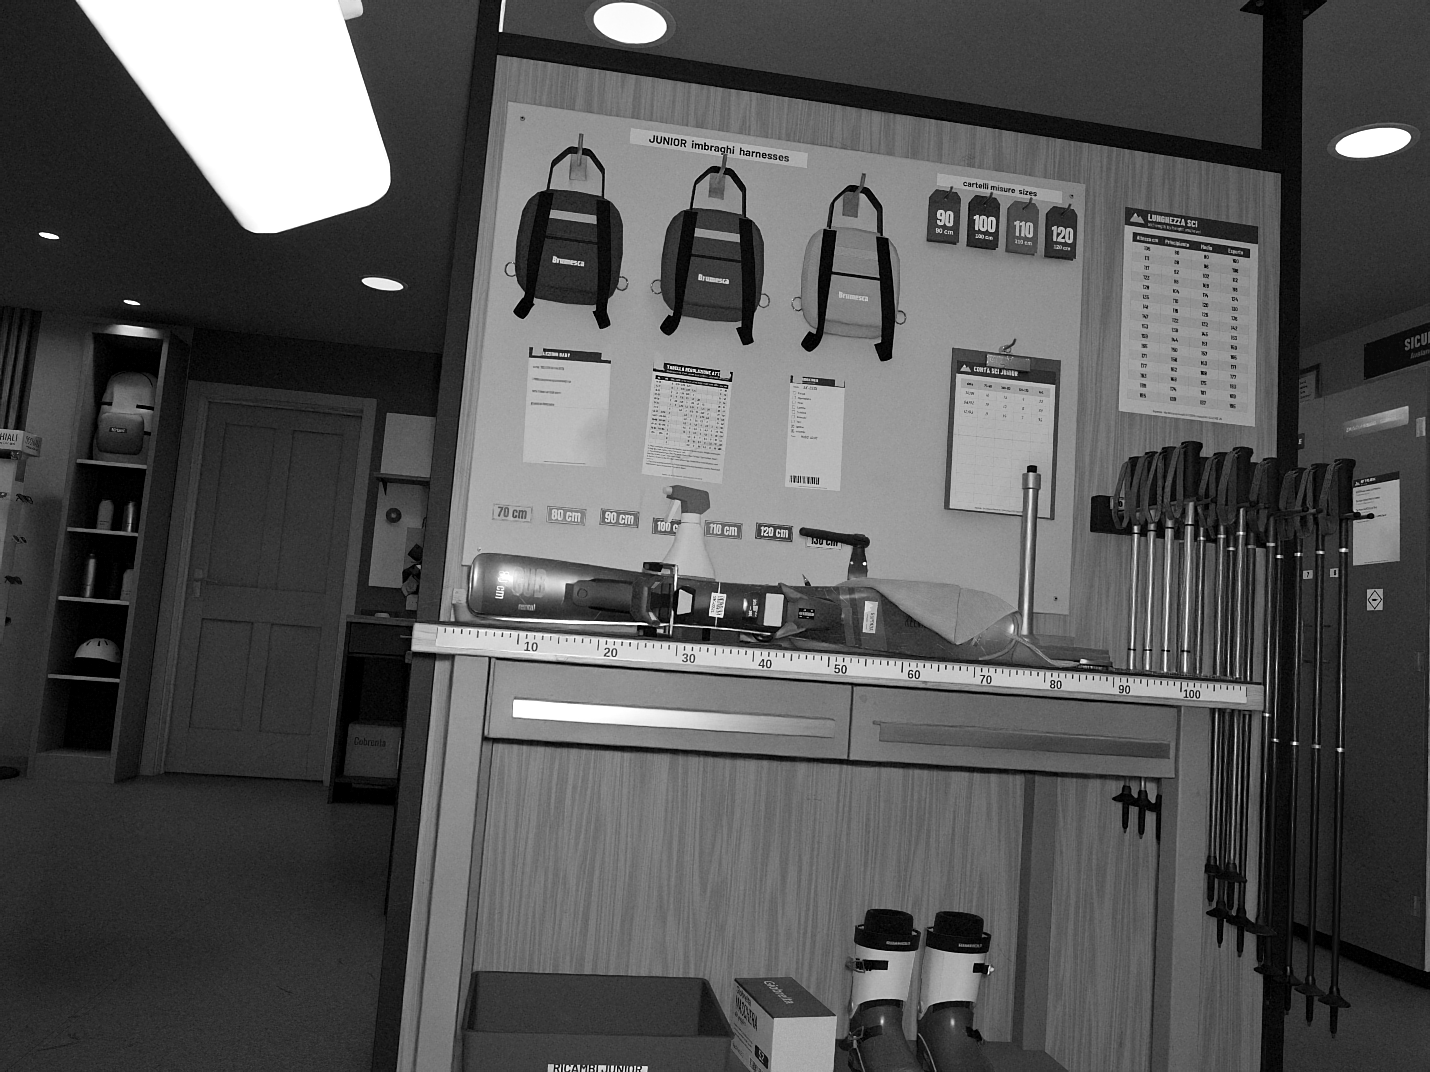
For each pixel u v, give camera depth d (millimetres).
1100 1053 2053
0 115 3390
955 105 2172
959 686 1459
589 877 1941
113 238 4493
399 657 5324
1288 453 2214
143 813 4602
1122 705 1545
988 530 2086
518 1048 1523
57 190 3997
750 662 1417
